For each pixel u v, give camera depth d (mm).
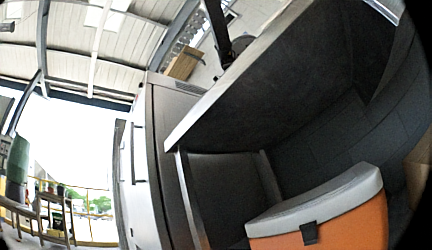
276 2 936
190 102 923
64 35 2002
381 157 295
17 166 737
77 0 1530
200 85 1714
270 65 301
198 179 630
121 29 2626
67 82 2553
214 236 485
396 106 232
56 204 2774
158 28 2911
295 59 295
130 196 774
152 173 524
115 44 2870
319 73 359
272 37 231
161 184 519
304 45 259
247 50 281
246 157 934
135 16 2374
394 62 120
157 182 514
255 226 329
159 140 633
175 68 1765
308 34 233
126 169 942
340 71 370
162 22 2810
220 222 545
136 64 3562
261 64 294
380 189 108
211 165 724
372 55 161
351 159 455
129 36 2856
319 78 382
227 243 487
